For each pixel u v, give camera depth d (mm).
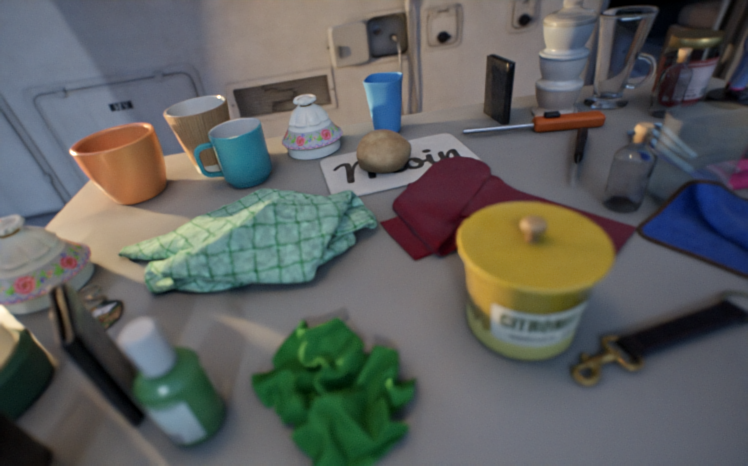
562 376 308
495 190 520
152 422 320
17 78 1804
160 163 634
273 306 409
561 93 663
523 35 1960
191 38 1792
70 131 1955
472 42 1950
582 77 2121
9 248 429
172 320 411
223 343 378
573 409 287
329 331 341
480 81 2068
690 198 436
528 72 2071
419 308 383
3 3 1644
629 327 336
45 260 446
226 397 330
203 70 1876
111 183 594
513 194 514
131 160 585
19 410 337
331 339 342
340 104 2051
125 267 498
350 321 380
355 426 271
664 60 654
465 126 718
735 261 379
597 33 1992
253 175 614
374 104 690
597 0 1908
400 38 2002
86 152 622
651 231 426
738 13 2031
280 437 297
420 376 324
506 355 323
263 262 418
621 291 368
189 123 621
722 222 405
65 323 274
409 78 2016
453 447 276
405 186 571
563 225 310
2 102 1849
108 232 574
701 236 411
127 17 1717
